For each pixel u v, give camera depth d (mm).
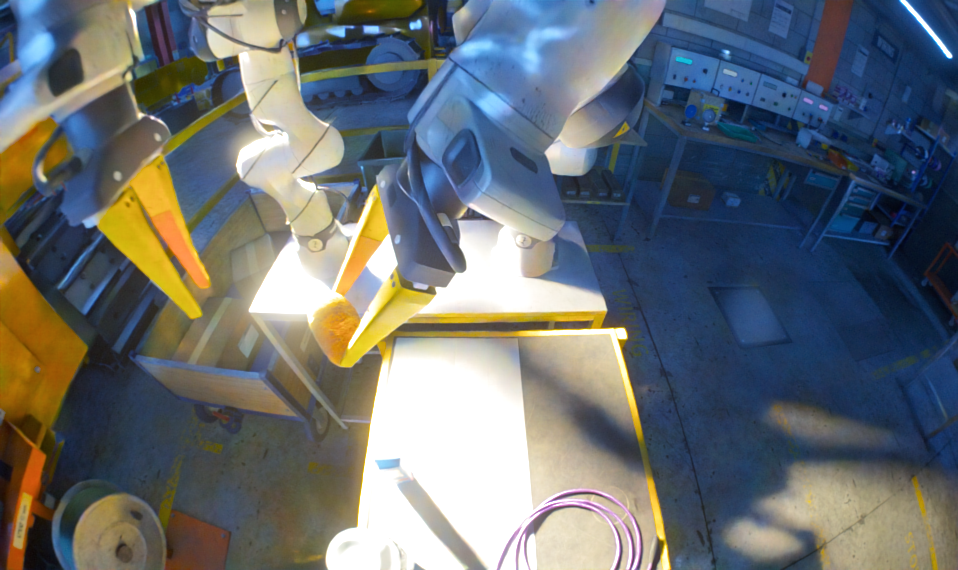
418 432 559
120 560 433
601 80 171
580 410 596
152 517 661
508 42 154
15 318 484
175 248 221
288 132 594
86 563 302
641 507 464
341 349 284
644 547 415
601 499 479
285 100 553
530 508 472
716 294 2019
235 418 1130
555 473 514
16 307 492
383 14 3810
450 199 215
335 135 669
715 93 1917
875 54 1479
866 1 1113
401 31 4472
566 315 820
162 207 195
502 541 434
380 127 2314
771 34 1691
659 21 1779
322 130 645
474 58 161
